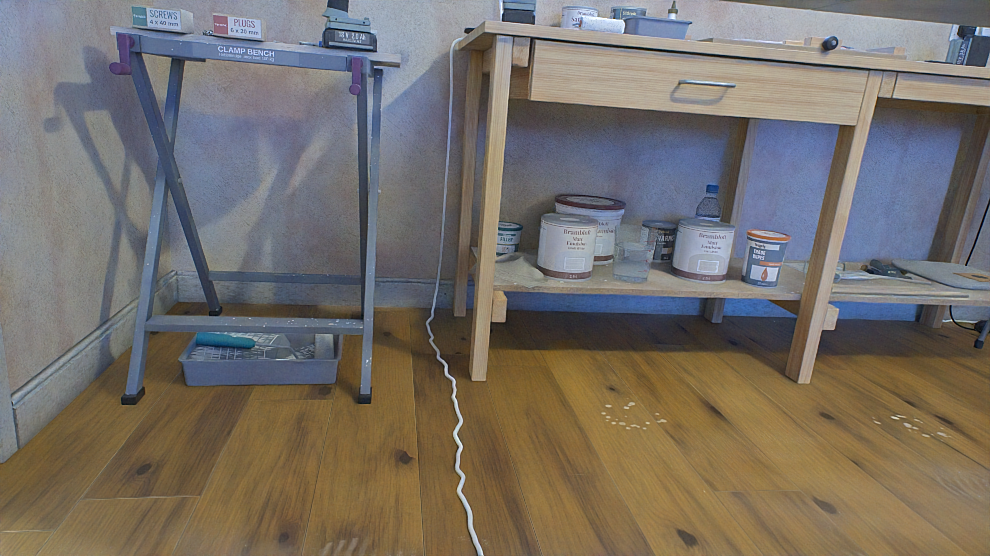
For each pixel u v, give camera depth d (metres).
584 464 1.279
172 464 1.174
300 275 1.836
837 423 1.553
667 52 1.459
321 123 1.958
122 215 1.635
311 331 1.467
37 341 1.264
